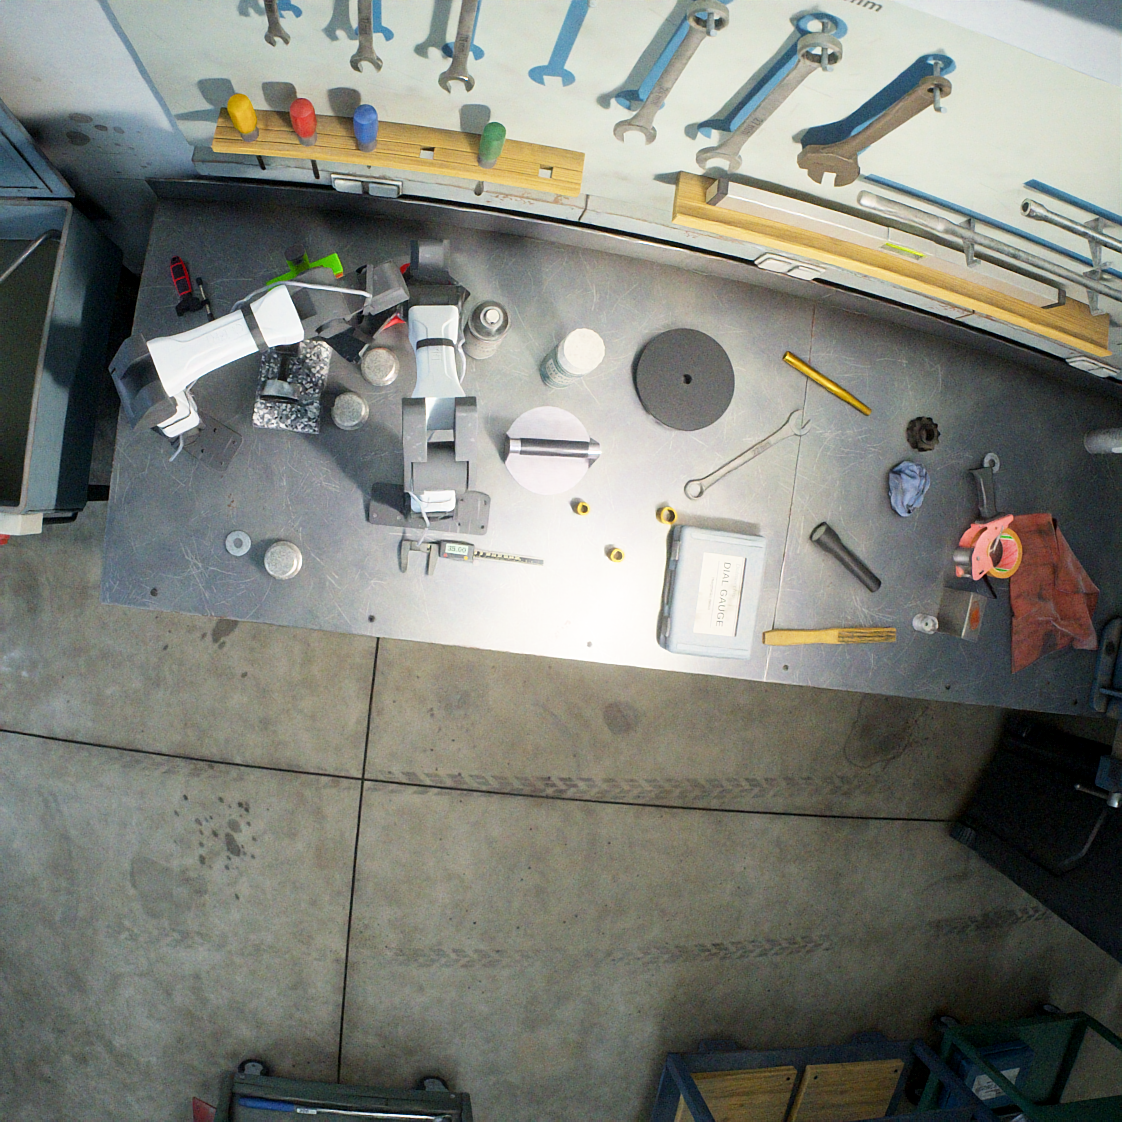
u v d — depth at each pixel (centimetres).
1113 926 191.1
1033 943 287.1
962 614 153.8
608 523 151.0
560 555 150.7
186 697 233.6
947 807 271.3
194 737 235.4
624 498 150.8
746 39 71.8
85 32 82.6
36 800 231.4
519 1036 261.8
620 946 261.5
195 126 106.6
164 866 239.3
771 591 156.8
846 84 76.0
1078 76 63.7
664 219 127.6
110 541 140.1
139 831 236.9
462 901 252.5
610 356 147.0
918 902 275.3
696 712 253.7
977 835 259.9
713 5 63.3
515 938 256.5
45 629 225.4
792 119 86.8
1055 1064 280.6
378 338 141.5
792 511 155.2
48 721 229.0
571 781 251.6
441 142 104.8
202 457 139.4
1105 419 162.3
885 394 154.6
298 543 144.6
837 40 65.2
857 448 155.3
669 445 150.5
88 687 229.4
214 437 139.2
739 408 151.2
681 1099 261.7
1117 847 201.7
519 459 147.3
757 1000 271.7
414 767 244.9
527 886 254.5
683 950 264.8
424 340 108.0
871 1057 273.1
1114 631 167.5
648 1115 273.2
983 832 254.4
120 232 168.7
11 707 226.9
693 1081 246.0
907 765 266.5
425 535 147.2
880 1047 273.0
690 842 259.5
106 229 166.4
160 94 95.8
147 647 230.3
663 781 255.4
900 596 160.6
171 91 94.8
